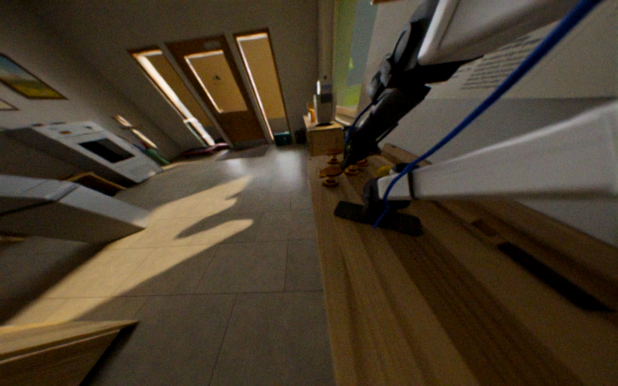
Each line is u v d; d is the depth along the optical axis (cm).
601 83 12.0
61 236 94.8
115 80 226.3
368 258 24.1
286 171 199.3
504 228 26.2
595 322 15.5
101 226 104.0
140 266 94.0
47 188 85.2
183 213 139.7
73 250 112.7
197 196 165.5
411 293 19.4
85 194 100.0
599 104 18.1
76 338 50.6
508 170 7.6
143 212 134.5
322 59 179.8
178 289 79.0
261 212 128.5
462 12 9.0
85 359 50.6
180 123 291.0
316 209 36.2
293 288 73.4
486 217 28.7
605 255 18.1
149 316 69.6
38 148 155.5
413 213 31.6
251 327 62.2
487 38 8.9
